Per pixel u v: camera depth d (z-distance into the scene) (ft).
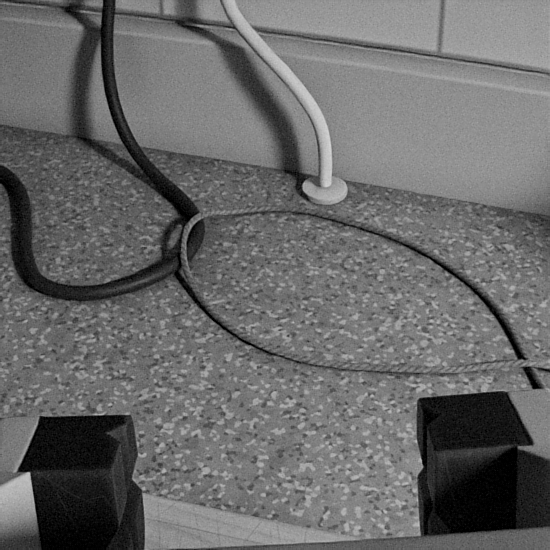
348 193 2.076
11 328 1.793
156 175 2.075
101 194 2.078
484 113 1.947
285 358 1.738
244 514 1.415
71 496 0.386
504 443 0.382
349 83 1.992
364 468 1.565
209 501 1.521
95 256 1.935
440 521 0.401
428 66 1.960
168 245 1.958
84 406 1.659
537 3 1.860
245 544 1.372
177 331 1.787
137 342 1.767
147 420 1.638
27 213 1.997
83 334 1.782
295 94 1.962
